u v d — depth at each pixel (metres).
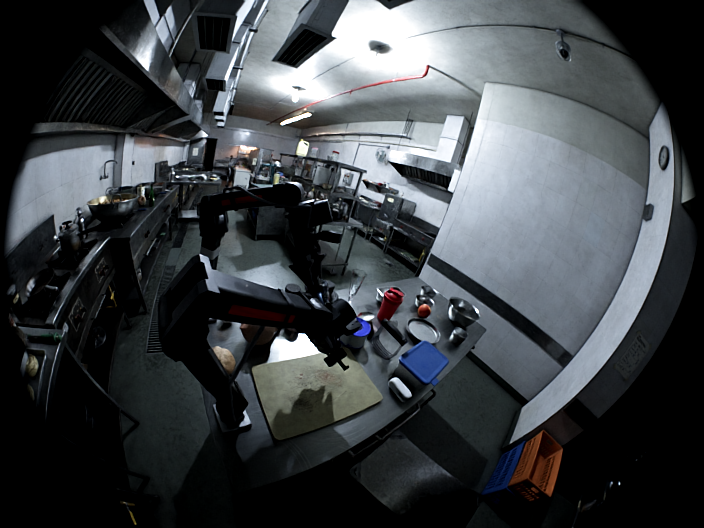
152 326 1.168
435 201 4.126
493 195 1.819
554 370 1.207
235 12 0.307
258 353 0.583
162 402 0.721
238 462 0.259
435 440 1.101
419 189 4.426
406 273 3.955
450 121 3.064
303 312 0.327
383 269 3.802
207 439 0.696
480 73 1.376
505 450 0.913
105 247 0.658
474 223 2.046
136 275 1.059
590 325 0.946
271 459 0.301
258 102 5.022
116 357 0.703
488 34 0.682
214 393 0.256
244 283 0.256
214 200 0.432
